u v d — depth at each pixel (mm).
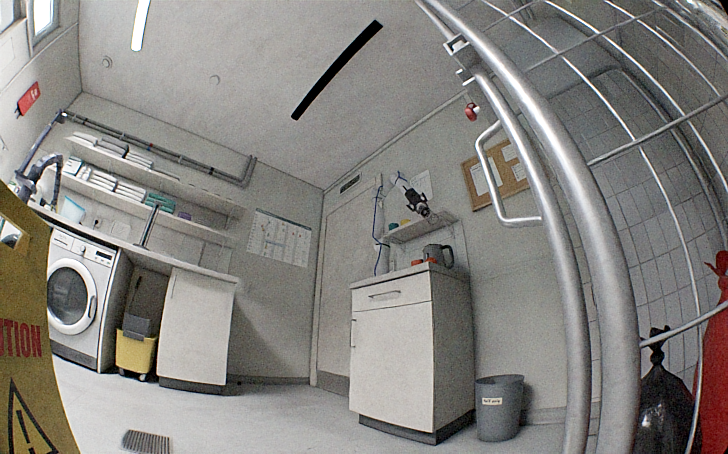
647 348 240
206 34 1297
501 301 1163
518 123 155
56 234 749
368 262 2173
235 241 2096
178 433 585
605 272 71
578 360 81
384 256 1619
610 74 415
